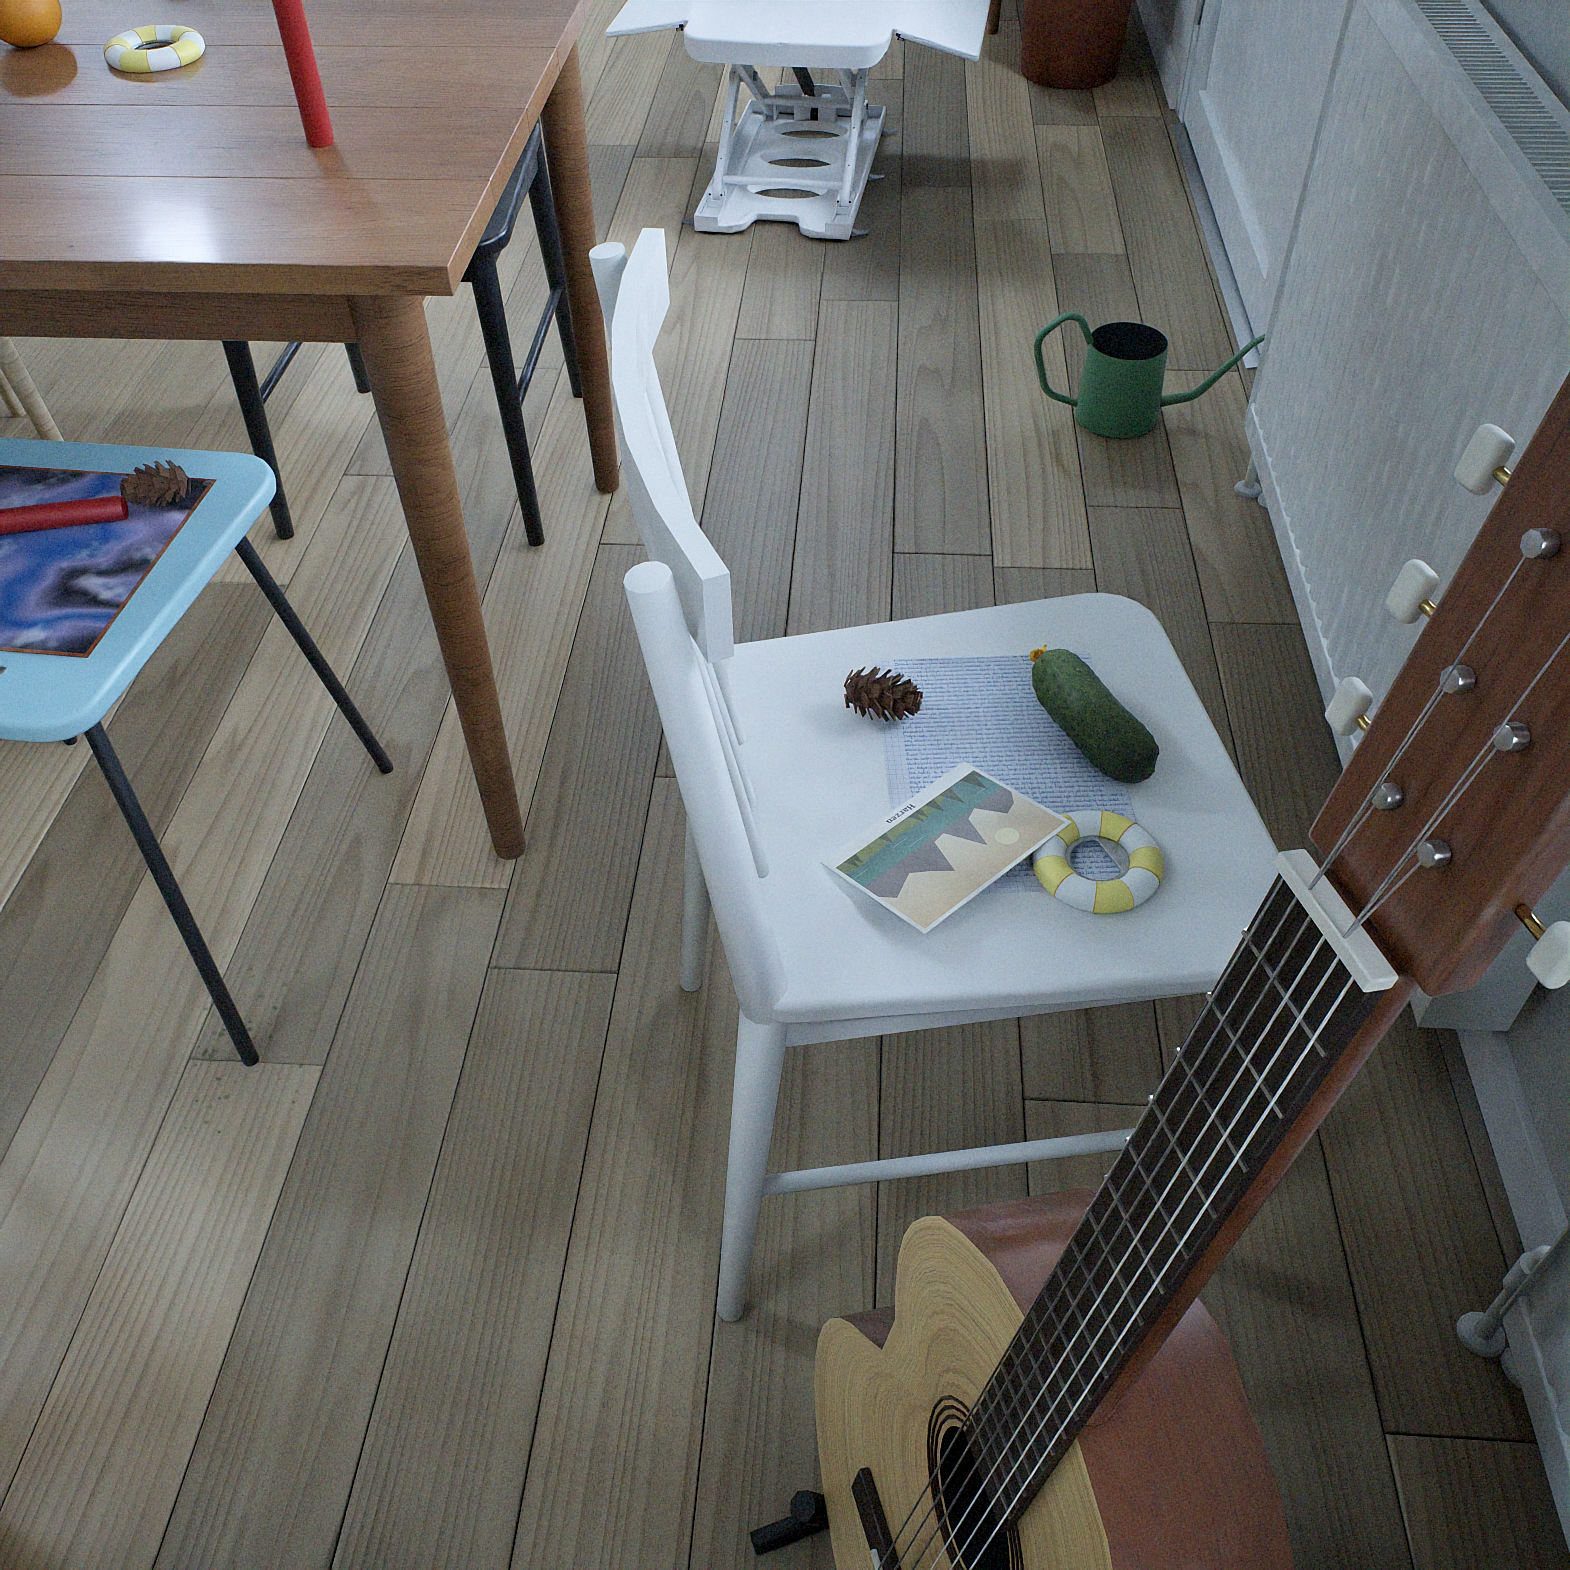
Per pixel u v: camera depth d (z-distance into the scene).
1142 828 1.022
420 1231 1.315
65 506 1.309
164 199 1.137
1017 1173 1.345
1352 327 1.556
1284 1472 1.155
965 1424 0.770
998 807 1.042
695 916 1.403
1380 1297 1.255
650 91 3.245
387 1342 1.244
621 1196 1.336
